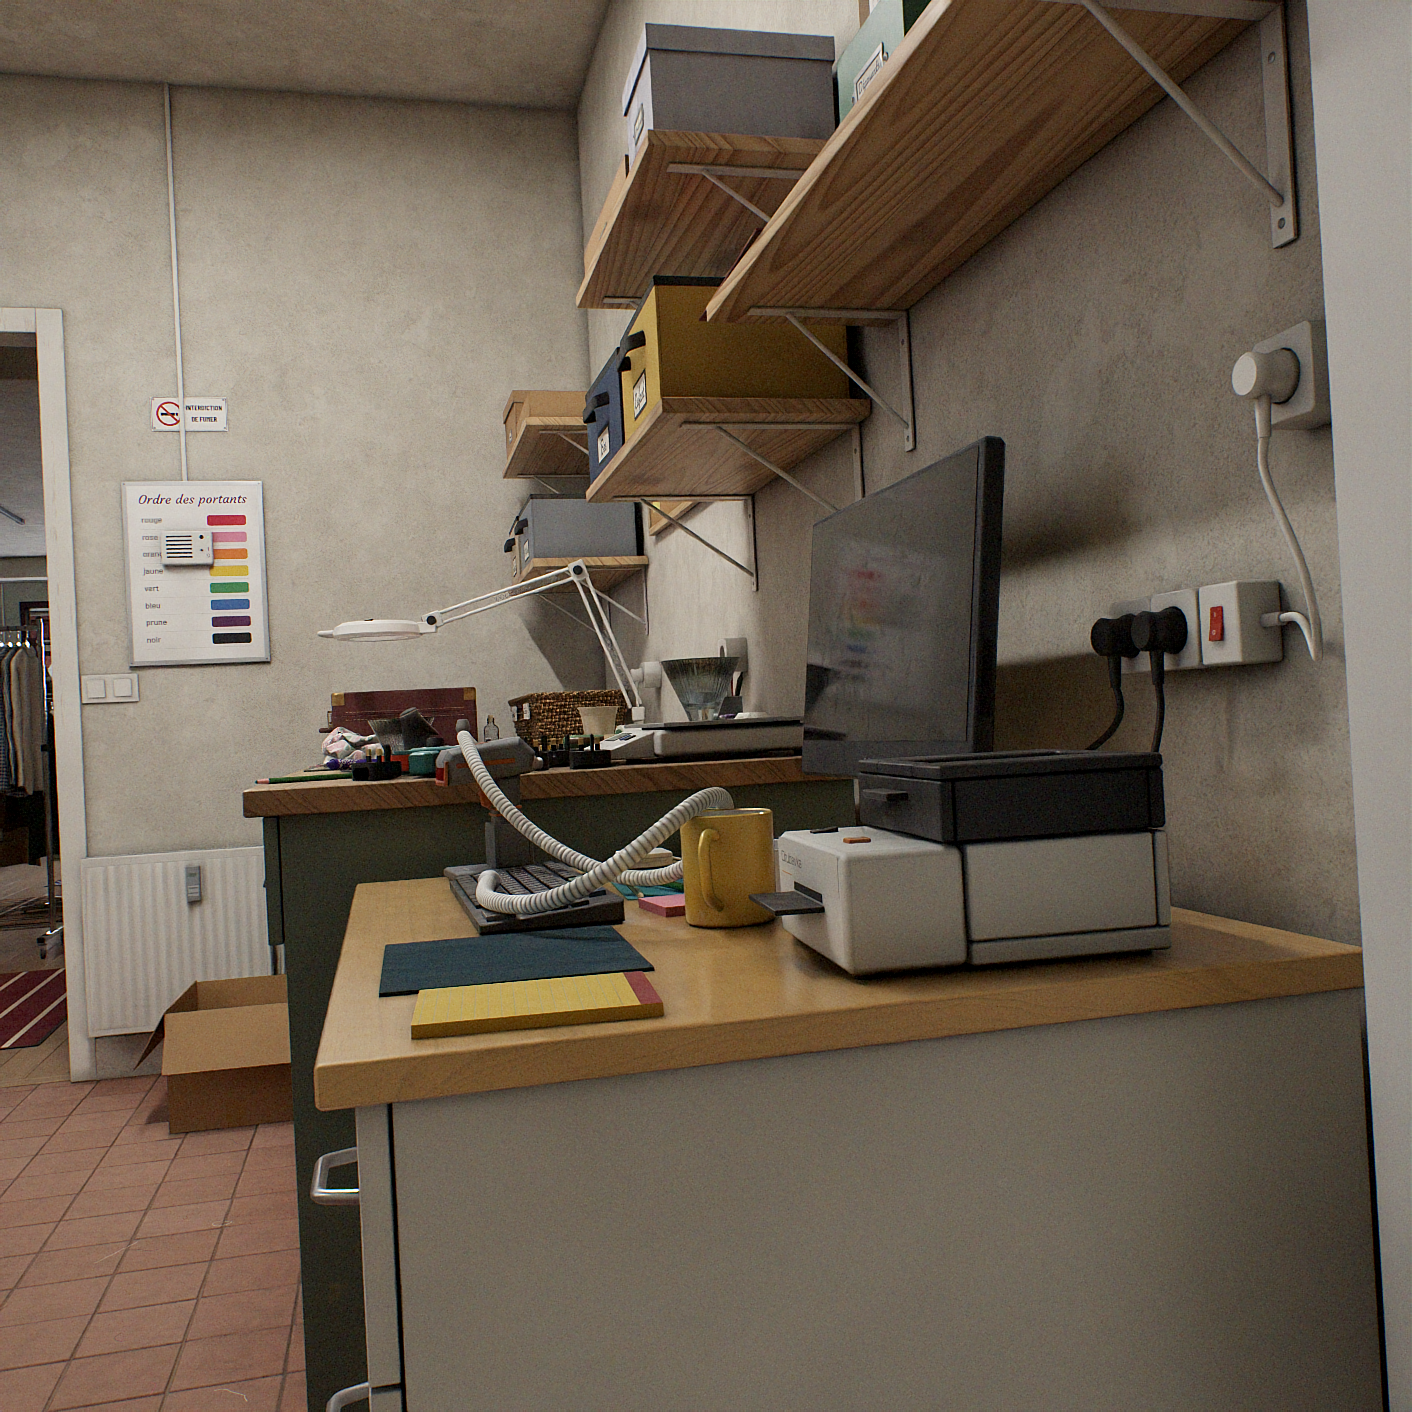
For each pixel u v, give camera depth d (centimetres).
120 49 362.4
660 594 322.9
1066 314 128.5
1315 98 74.0
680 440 189.6
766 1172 77.7
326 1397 160.8
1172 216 110.9
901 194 128.6
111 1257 240.0
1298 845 99.2
